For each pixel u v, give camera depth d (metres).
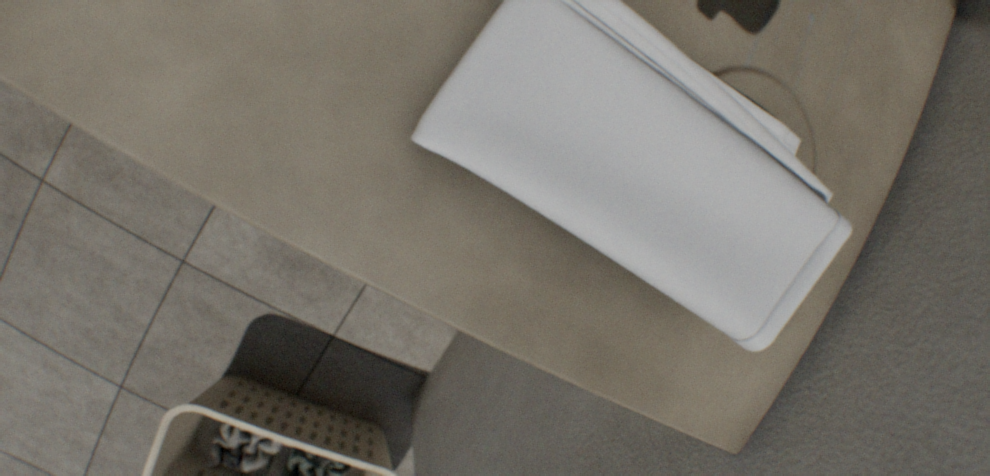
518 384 0.726
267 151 0.205
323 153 0.212
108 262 0.940
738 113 0.218
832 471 0.258
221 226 1.000
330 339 1.104
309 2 0.199
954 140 0.294
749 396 0.307
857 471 0.244
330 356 1.110
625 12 0.203
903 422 0.235
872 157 0.307
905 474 0.216
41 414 0.930
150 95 0.187
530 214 0.243
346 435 1.018
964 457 0.192
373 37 0.209
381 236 0.225
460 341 1.111
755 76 0.267
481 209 0.235
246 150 0.202
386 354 1.146
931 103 0.329
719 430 0.305
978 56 0.299
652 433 0.424
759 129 0.220
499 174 0.201
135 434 1.005
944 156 0.298
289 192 0.210
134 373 0.988
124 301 0.961
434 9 0.214
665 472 0.382
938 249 0.272
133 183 0.932
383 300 1.124
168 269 0.980
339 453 0.925
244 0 0.191
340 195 0.217
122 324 0.966
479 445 0.715
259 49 0.197
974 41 0.307
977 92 0.289
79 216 0.907
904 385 0.248
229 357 1.046
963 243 0.256
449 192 0.230
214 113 0.196
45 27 0.167
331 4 0.202
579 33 0.194
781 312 0.207
